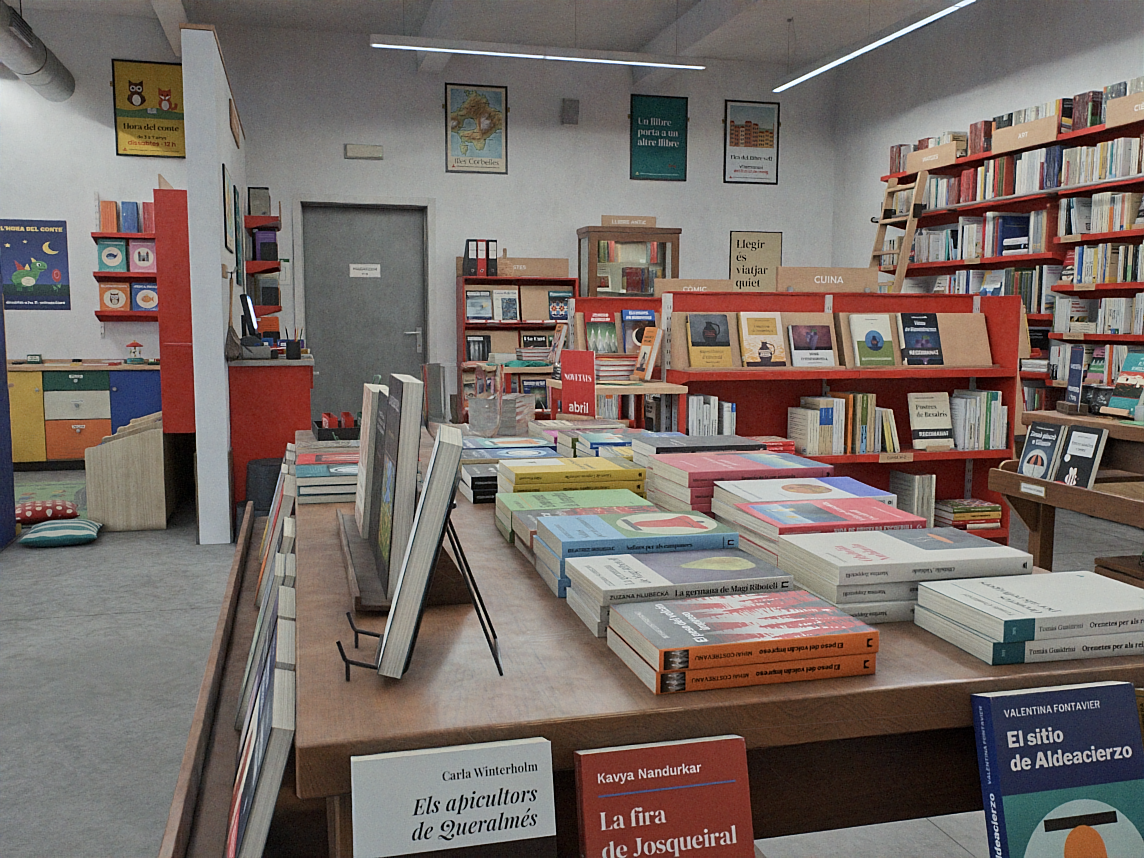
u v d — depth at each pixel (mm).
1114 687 938
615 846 815
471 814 783
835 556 1127
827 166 9809
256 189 7517
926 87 8384
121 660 3639
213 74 5238
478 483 1787
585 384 2959
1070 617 979
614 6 7835
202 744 1290
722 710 870
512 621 1099
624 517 1320
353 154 8661
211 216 5306
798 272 4866
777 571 1109
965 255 7523
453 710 852
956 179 7608
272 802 869
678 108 9368
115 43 8173
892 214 8255
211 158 5277
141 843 2387
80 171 8205
